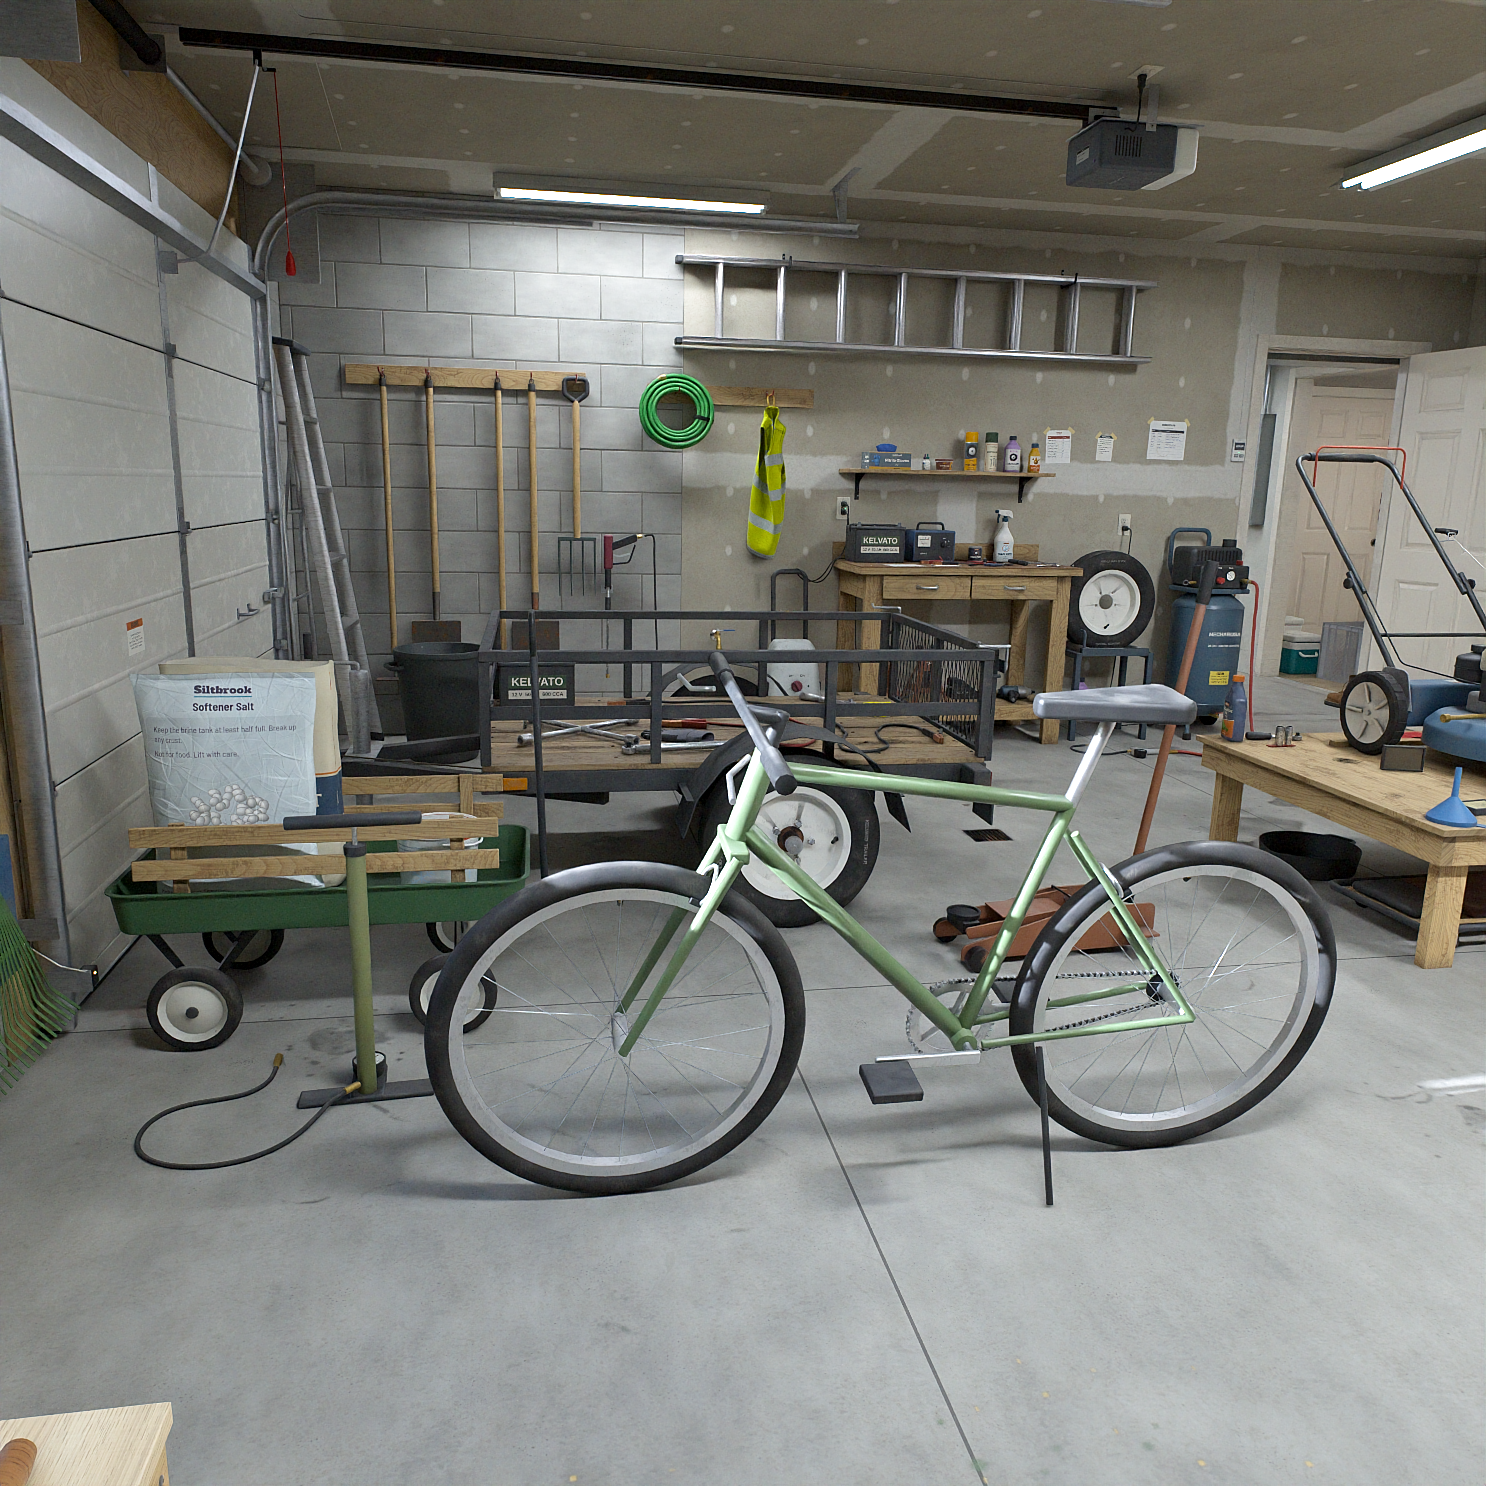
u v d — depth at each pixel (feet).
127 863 10.043
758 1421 5.189
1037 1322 5.845
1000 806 15.379
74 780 8.947
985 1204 6.801
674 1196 6.813
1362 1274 6.260
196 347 12.389
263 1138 7.317
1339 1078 8.368
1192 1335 5.778
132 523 10.328
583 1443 5.049
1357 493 30.454
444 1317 5.790
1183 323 19.824
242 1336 5.633
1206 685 19.705
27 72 8.331
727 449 18.915
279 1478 4.840
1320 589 30.862
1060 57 11.422
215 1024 8.392
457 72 12.211
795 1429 5.149
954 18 10.532
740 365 18.666
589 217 15.692
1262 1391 5.426
